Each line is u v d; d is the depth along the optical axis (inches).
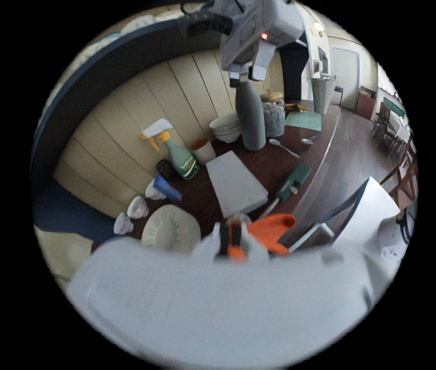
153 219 8.61
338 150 43.77
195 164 14.52
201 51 8.77
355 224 7.22
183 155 12.49
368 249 4.47
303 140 11.42
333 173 38.35
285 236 33.11
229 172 10.61
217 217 9.82
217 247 3.19
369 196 7.49
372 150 30.86
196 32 2.29
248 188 8.72
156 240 7.57
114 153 9.90
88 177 8.15
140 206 11.80
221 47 4.54
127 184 13.02
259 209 8.93
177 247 6.28
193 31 2.15
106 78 3.32
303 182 8.49
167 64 7.96
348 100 58.52
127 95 7.51
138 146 11.82
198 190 12.86
